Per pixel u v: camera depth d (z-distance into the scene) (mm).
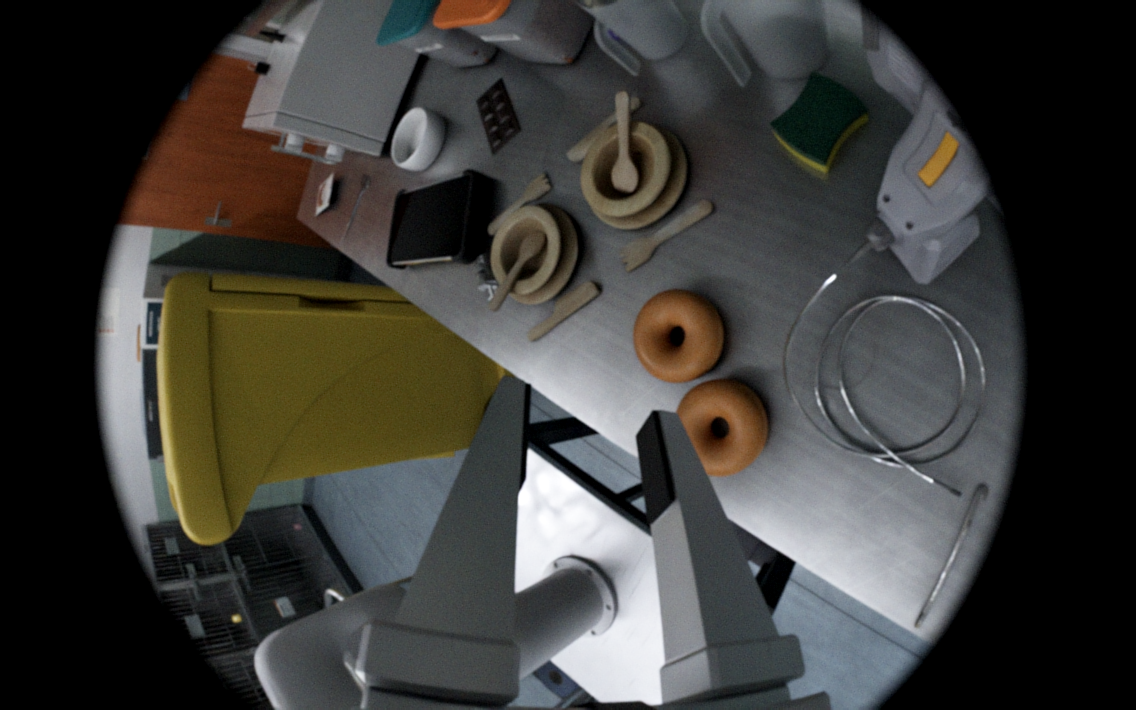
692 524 105
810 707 64
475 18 427
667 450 123
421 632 66
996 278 261
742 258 421
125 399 1822
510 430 111
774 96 387
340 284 1259
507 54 630
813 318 379
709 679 74
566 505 587
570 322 552
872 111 324
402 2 547
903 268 322
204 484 829
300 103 655
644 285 490
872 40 165
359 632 357
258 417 999
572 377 550
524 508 633
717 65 423
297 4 725
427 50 619
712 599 90
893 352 331
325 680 303
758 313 412
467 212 618
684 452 124
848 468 355
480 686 62
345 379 1253
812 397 379
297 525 2955
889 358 333
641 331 446
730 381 402
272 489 2962
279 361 1076
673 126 462
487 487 96
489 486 97
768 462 404
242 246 2151
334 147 786
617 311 511
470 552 83
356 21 639
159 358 1045
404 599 71
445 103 726
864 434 347
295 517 3023
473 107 676
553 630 458
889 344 333
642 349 446
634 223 482
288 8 864
